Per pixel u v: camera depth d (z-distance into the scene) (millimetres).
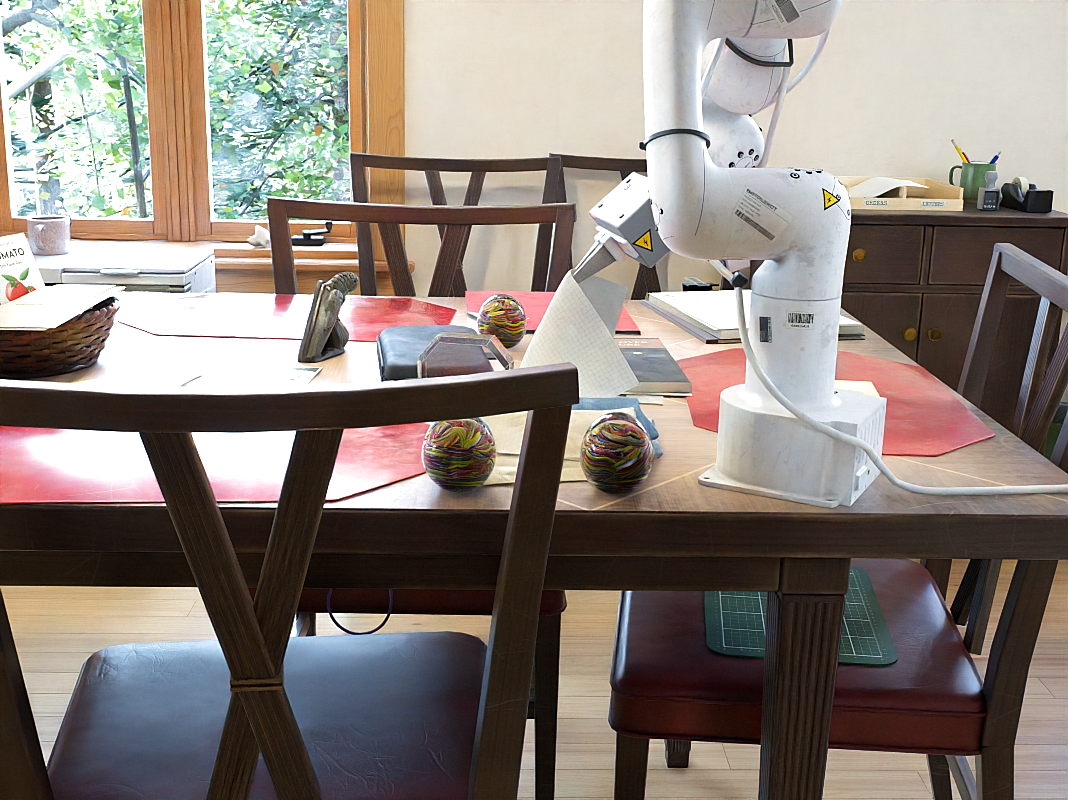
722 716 1437
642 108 3213
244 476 1164
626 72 3189
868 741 1433
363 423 954
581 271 1369
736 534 1112
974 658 2539
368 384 963
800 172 1120
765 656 1313
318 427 949
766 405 1152
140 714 1331
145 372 1526
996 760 1426
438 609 1757
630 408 1258
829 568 1233
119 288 1624
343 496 1117
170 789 1198
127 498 1100
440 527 1102
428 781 1221
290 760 1077
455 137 3216
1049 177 3288
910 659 1493
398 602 1753
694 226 1094
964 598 1636
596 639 2585
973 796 1602
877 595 1671
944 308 2971
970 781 1635
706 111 1356
